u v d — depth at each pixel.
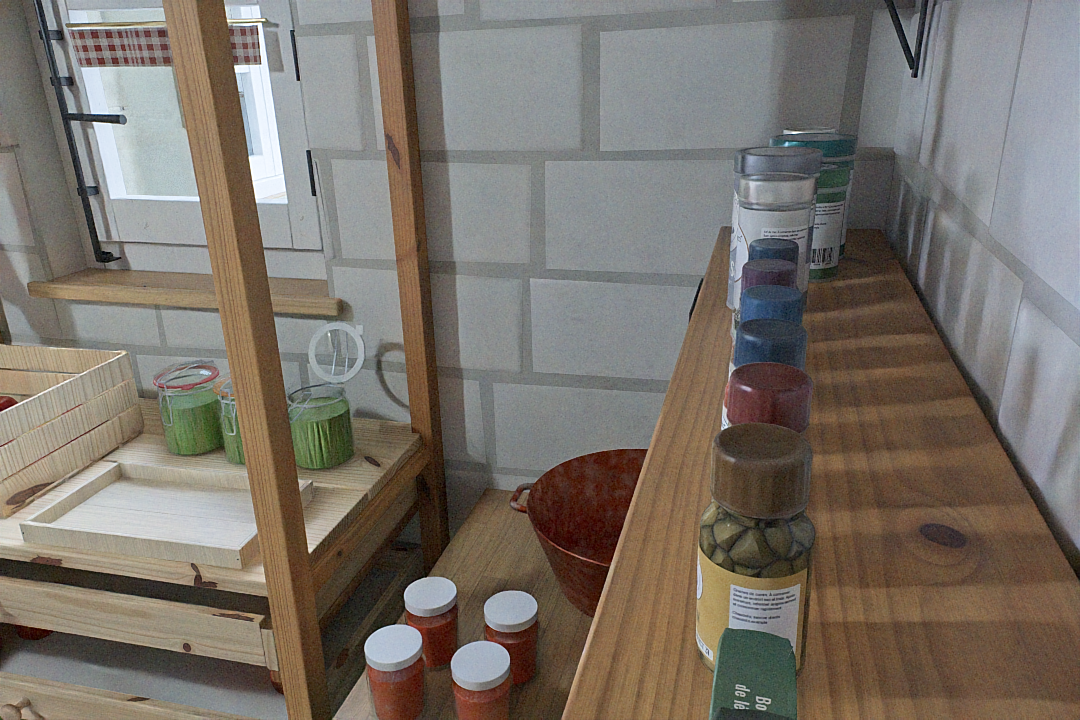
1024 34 0.583
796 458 0.296
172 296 1.514
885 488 0.475
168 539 1.093
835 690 0.328
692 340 0.726
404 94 1.241
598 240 1.288
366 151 1.342
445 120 1.286
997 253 0.603
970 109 0.717
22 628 1.409
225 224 0.871
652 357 1.335
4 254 1.612
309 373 1.526
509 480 1.491
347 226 1.397
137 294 1.533
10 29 1.503
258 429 0.957
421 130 1.302
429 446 1.451
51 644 1.417
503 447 1.471
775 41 1.127
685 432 0.551
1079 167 0.453
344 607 1.480
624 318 1.324
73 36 1.453
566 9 1.182
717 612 0.320
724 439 0.312
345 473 1.314
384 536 1.381
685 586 0.393
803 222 0.674
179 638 1.122
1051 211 0.490
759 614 0.311
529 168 1.279
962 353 0.671
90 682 1.327
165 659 1.370
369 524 1.244
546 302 1.350
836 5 1.095
